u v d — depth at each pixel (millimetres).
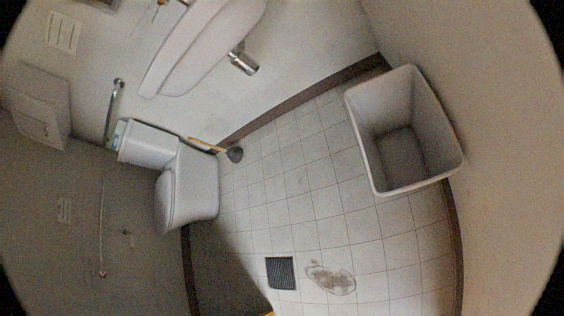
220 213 1337
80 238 711
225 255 1195
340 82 957
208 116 1096
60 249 508
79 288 499
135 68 628
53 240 478
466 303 226
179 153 1152
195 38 278
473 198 274
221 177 1437
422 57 327
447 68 234
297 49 738
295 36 671
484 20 64
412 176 630
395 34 413
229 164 1410
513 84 67
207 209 1274
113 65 556
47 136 469
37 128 392
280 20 592
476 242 250
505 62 66
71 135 834
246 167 1275
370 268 635
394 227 629
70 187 764
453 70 214
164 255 1283
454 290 354
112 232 978
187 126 1148
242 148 1357
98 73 547
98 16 305
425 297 430
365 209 731
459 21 116
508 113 97
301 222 910
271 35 656
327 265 758
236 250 1140
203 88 874
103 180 1004
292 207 967
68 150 803
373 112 607
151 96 394
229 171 1388
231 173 1366
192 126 1159
